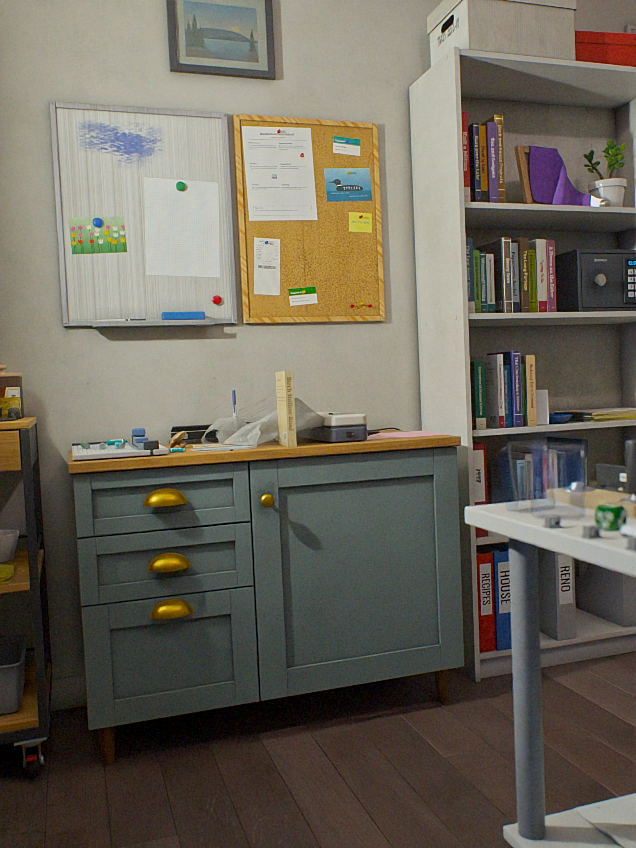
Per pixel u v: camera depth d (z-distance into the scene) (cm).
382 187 245.3
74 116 215.0
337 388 243.0
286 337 237.3
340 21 239.1
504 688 220.7
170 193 223.8
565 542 91.1
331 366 242.2
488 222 243.2
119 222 219.7
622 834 109.7
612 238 270.0
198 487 185.7
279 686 193.0
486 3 219.9
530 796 110.7
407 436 212.0
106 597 179.2
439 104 226.8
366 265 243.3
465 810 159.0
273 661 192.2
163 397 226.5
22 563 196.8
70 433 218.8
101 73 218.0
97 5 217.0
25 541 216.1
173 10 221.3
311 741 192.9
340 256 240.5
